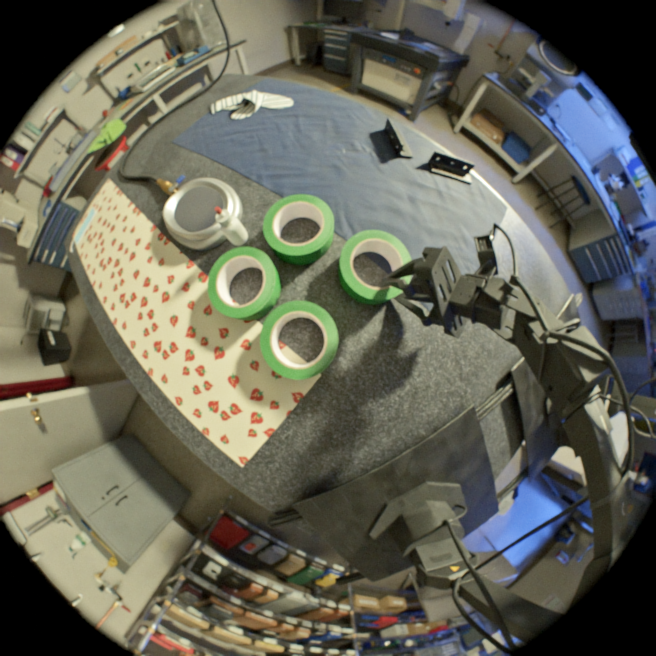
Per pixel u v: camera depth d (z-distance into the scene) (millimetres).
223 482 1289
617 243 568
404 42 553
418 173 358
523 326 154
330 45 913
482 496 315
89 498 528
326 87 1380
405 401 347
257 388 347
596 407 68
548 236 1343
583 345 80
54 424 496
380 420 347
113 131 535
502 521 1269
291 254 308
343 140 359
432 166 351
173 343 348
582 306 1326
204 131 362
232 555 1231
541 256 355
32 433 317
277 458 345
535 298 147
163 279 351
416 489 312
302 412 347
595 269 1008
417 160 359
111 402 995
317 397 348
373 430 346
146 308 350
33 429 328
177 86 851
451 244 354
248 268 353
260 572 1200
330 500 317
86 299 352
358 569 311
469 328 351
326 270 353
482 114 1091
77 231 356
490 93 849
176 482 1260
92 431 878
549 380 119
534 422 319
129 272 352
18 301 647
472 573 92
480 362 349
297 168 357
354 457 345
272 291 306
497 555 102
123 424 1267
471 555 178
